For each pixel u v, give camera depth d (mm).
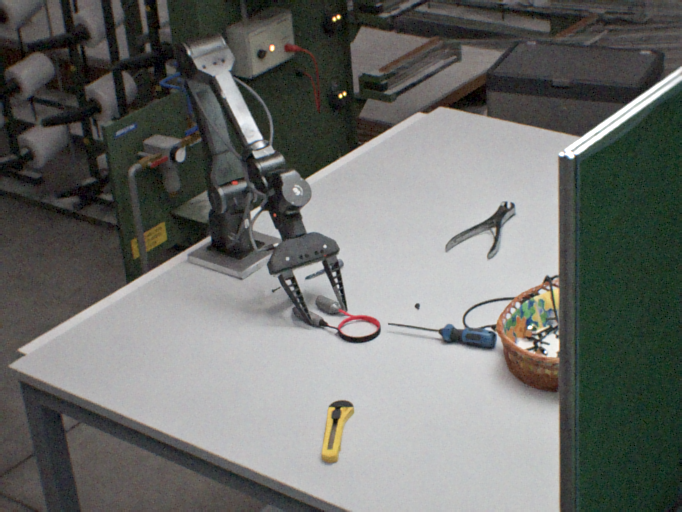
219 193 2849
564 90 4034
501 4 6397
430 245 2944
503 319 2520
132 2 5369
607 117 4021
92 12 4904
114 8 4955
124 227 4132
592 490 1927
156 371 2593
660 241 1910
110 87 5032
